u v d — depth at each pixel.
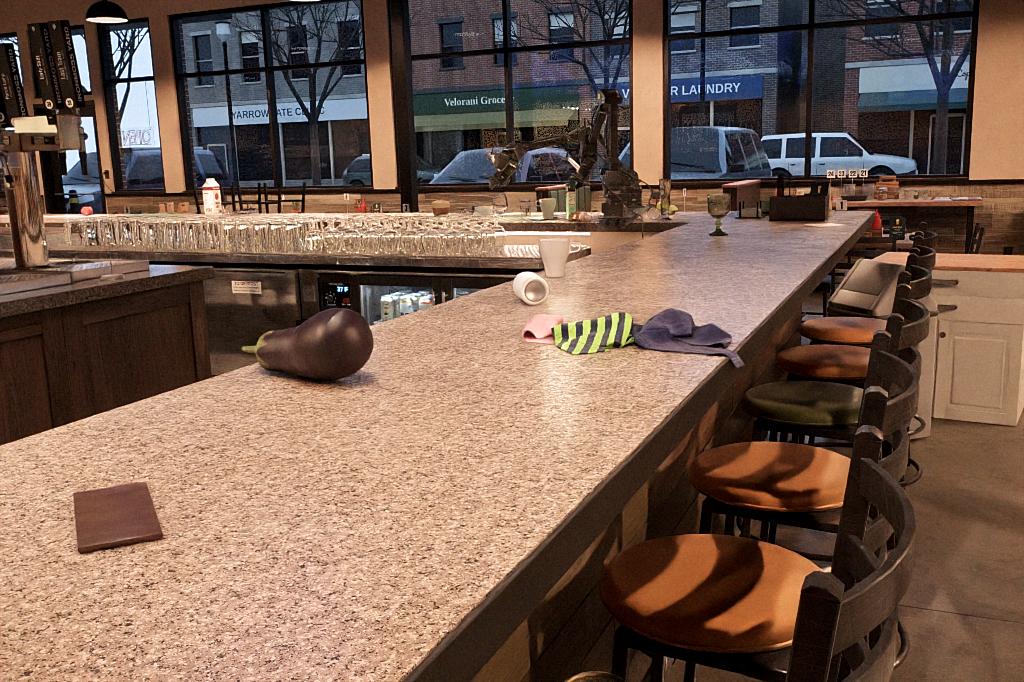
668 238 3.623
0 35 12.962
